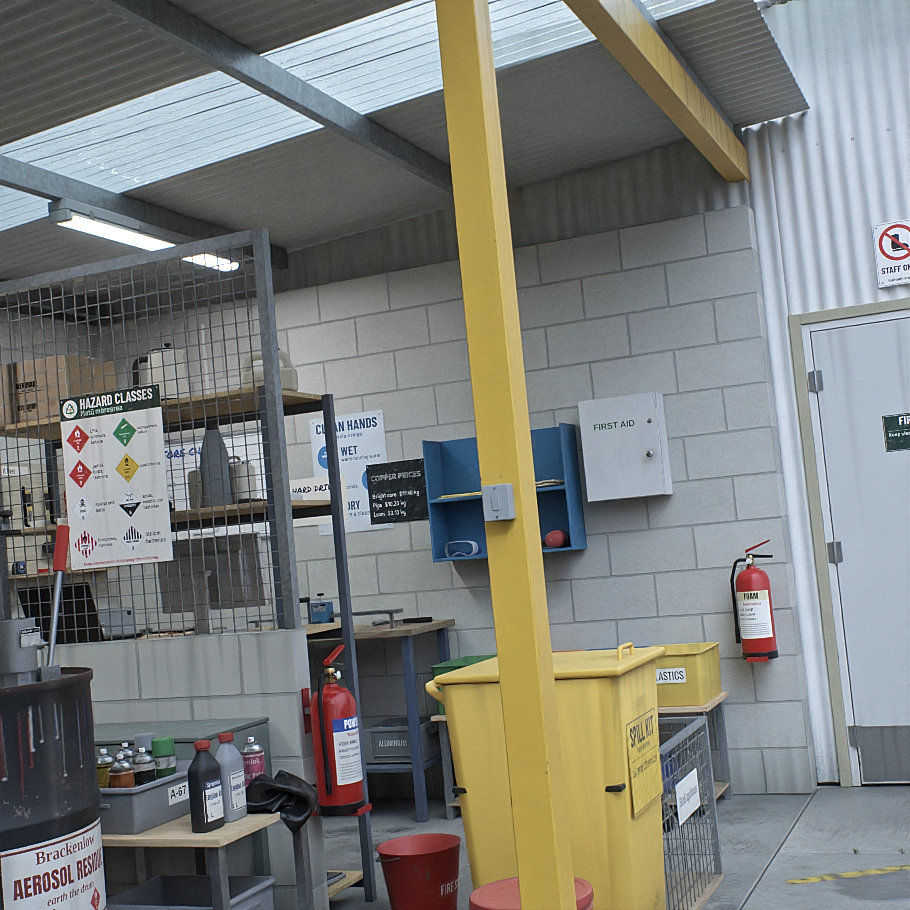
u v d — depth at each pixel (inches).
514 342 106.44
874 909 153.36
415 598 248.04
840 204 225.11
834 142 225.81
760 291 227.22
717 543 225.42
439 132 209.49
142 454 169.58
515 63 248.38
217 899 125.78
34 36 153.64
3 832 105.42
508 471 104.50
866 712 220.52
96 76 167.79
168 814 136.08
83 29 154.17
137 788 131.29
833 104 225.90
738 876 172.77
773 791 220.53
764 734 221.38
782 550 221.00
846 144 224.50
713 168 230.33
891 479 219.92
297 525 258.49
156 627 271.51
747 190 227.67
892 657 219.10
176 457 270.05
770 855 181.82
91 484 172.72
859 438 222.16
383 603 250.71
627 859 129.01
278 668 159.85
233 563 177.19
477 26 106.86
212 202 226.50
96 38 157.03
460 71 107.12
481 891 123.14
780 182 228.84
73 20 151.31
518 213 245.30
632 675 134.12
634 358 232.19
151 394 169.26
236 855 161.53
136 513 169.71
